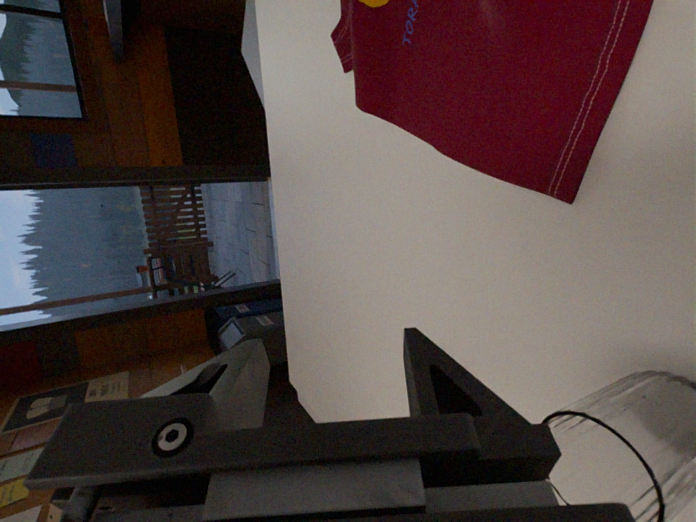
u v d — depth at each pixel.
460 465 0.076
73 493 0.075
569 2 0.272
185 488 0.079
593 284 0.292
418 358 0.119
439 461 0.075
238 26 2.772
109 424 0.080
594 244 0.287
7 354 2.597
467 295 0.409
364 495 0.069
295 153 0.771
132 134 2.726
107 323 2.843
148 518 0.073
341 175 0.616
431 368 0.118
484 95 0.348
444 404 0.122
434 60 0.395
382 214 0.529
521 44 0.305
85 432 0.079
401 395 0.555
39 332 2.653
